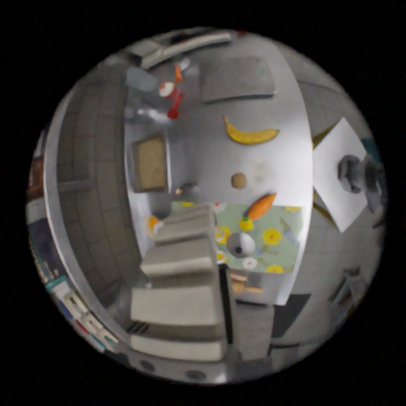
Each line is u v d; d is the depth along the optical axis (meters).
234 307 0.075
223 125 0.393
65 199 0.294
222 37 0.215
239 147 0.394
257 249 0.448
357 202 0.363
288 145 0.336
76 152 0.310
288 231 0.394
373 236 0.720
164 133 0.434
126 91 0.430
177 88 0.408
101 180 0.432
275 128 0.337
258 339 0.334
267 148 0.363
